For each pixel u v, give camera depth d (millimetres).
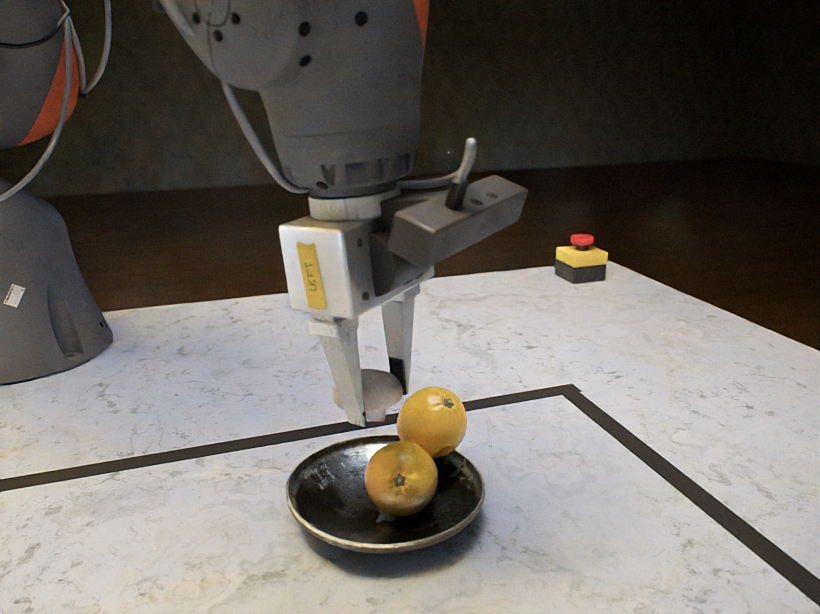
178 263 4377
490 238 4949
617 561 544
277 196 6714
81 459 696
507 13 7770
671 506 612
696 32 8603
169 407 802
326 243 462
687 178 7570
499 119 8123
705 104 8964
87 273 4176
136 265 4341
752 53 8956
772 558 545
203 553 558
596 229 5196
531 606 499
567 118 8399
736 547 558
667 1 8350
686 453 696
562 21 8004
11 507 619
